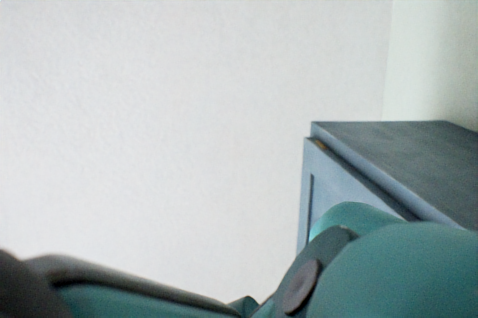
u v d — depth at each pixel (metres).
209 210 1.431
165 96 1.324
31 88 1.262
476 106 1.034
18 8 1.208
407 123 1.090
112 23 1.254
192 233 1.441
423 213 0.653
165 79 1.312
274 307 0.064
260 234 1.478
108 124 1.318
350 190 0.826
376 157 0.833
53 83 1.268
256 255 1.495
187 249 1.451
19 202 1.333
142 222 1.406
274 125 1.396
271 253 1.501
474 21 1.035
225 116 1.366
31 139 1.295
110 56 1.274
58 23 1.232
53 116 1.289
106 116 1.312
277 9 1.313
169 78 1.313
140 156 1.355
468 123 1.060
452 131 1.031
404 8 1.306
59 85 1.271
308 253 0.064
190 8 1.276
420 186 0.703
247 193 1.437
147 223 1.410
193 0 1.272
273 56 1.345
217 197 1.425
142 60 1.290
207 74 1.327
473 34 1.039
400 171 0.765
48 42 1.240
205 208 1.427
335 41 1.362
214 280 1.493
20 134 1.287
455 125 1.086
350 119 1.430
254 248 1.487
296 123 1.406
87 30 1.248
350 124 1.062
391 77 1.381
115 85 1.295
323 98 1.400
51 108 1.283
